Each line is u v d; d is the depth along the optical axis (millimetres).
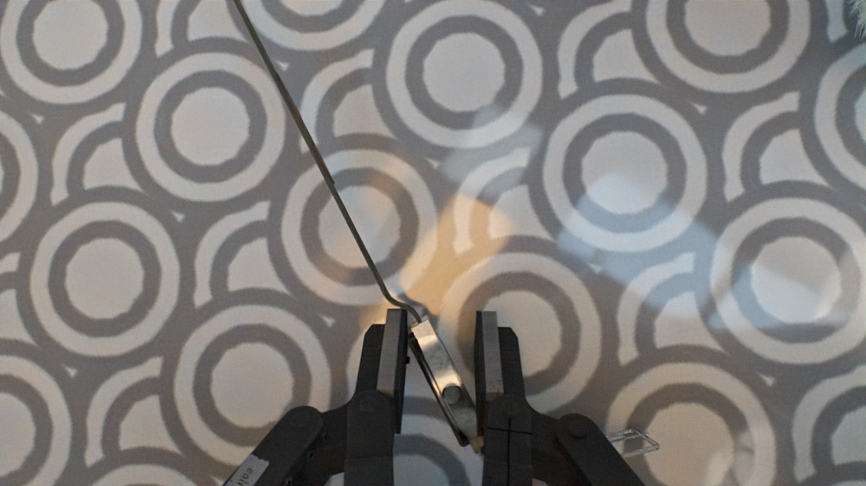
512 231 229
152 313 235
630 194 227
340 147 236
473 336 226
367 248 232
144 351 234
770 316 220
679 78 230
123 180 240
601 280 225
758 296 221
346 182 235
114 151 242
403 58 238
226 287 234
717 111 228
